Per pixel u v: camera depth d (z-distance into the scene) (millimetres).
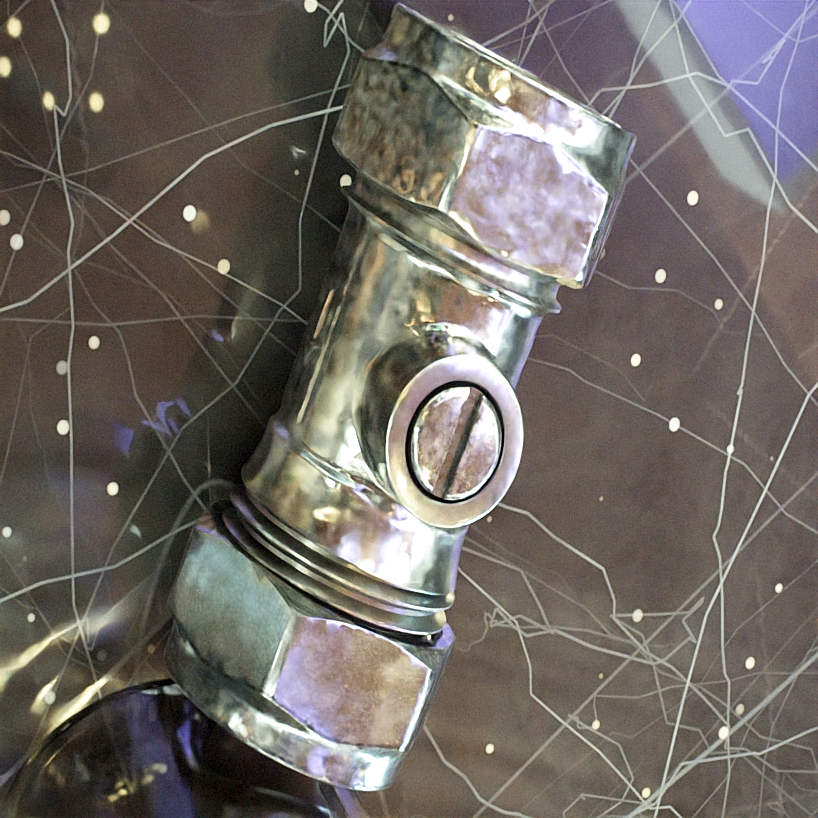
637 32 198
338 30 189
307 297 194
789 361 211
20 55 181
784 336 210
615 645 212
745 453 212
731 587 215
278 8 187
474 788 211
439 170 171
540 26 194
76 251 186
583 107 174
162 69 185
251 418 195
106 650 196
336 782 180
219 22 185
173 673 183
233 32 186
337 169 192
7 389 187
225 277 191
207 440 194
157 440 192
